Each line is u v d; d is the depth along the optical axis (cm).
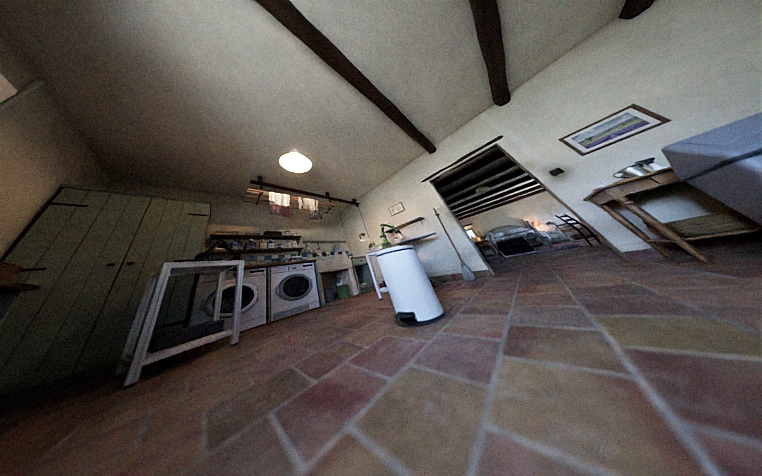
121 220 149.9
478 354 51.7
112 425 53.6
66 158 140.9
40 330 103.0
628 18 138.9
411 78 158.2
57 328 106.5
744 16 106.7
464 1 116.7
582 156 148.7
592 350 43.5
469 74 165.2
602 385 33.5
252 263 243.7
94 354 109.3
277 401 48.9
